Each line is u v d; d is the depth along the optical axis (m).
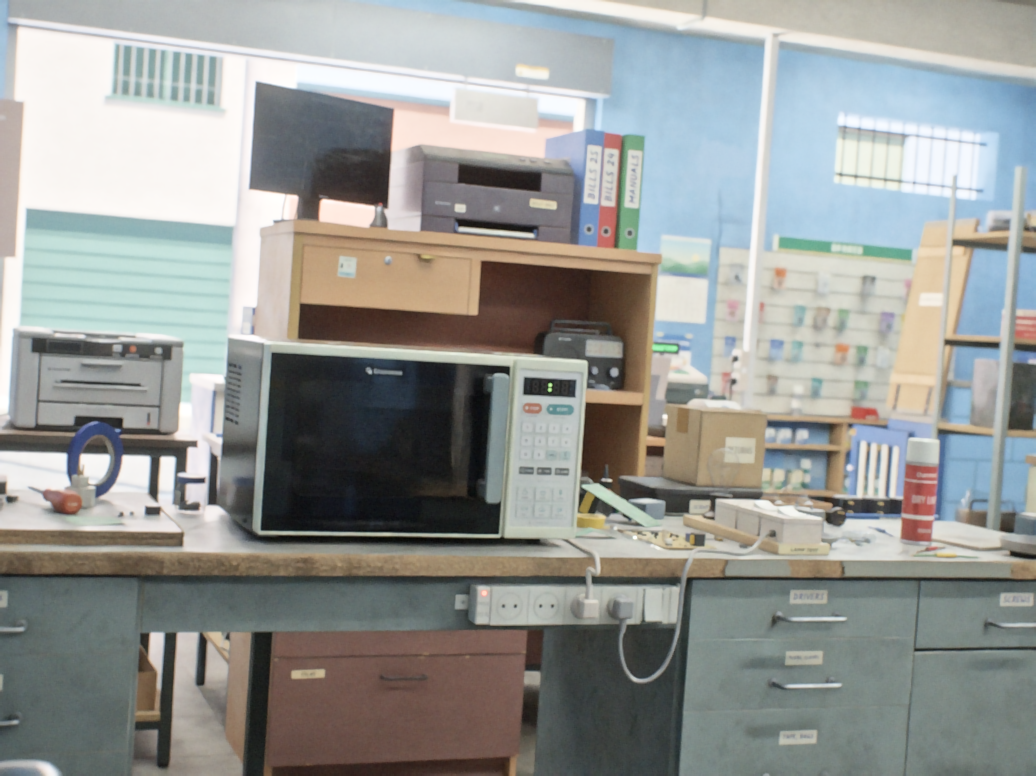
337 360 2.244
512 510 2.358
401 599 2.246
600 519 2.661
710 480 2.997
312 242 3.744
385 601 2.238
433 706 3.883
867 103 8.640
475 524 2.337
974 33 6.903
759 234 6.672
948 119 8.842
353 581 2.219
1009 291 5.424
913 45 6.791
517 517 2.360
